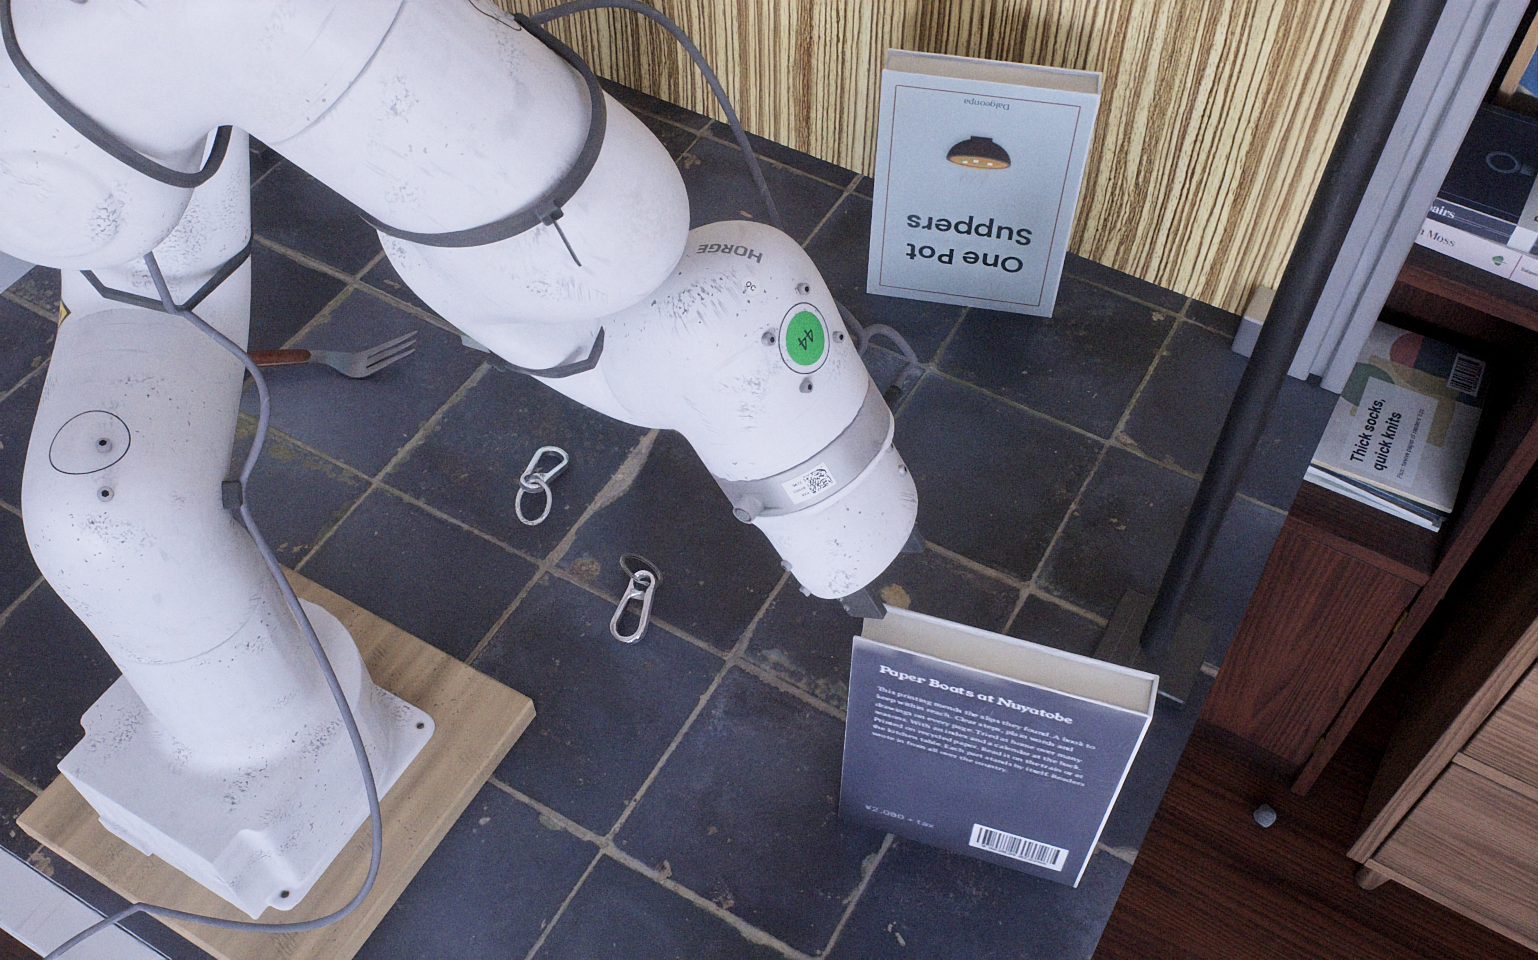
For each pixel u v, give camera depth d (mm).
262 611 667
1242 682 1587
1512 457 1177
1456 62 792
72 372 604
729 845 793
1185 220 1000
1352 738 1725
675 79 1159
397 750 802
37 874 786
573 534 920
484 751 807
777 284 533
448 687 832
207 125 434
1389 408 1404
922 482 945
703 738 832
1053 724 651
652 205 480
